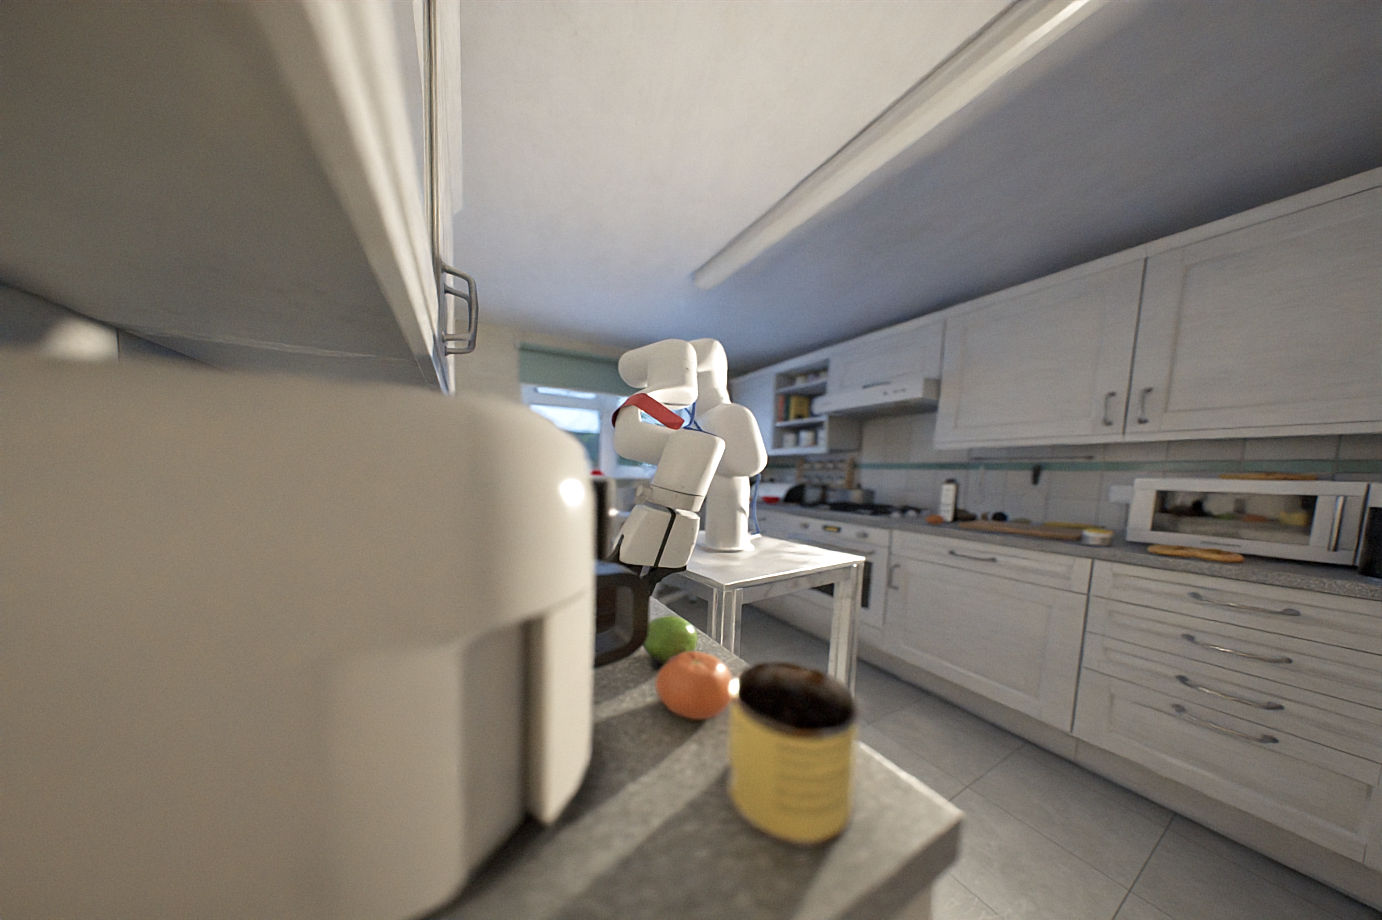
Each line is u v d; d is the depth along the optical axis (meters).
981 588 1.343
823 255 1.473
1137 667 1.033
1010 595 1.271
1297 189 1.093
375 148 0.162
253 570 0.119
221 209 0.227
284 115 0.164
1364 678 0.770
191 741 0.116
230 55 0.141
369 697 0.138
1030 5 0.655
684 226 1.315
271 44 0.112
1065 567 1.158
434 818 0.152
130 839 0.111
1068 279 1.335
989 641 1.323
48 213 0.234
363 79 0.143
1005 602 1.285
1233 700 0.877
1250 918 0.772
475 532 0.153
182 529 0.111
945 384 1.682
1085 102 0.853
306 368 0.604
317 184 0.205
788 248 1.431
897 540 1.602
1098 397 1.275
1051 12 0.646
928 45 0.747
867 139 0.922
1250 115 0.875
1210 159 0.997
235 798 0.122
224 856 0.122
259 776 0.124
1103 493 1.485
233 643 0.118
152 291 0.339
